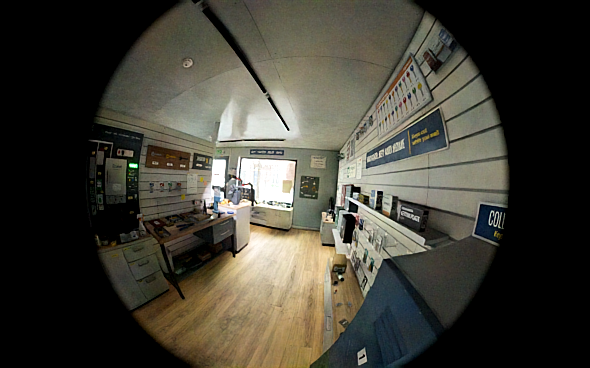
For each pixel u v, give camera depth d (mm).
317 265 2053
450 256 101
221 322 628
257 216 4109
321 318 902
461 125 179
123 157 439
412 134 567
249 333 602
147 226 703
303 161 3891
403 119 639
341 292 924
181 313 463
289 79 1017
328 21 352
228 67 776
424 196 468
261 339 558
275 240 2956
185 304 620
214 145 2038
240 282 1379
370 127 1324
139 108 764
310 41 550
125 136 415
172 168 1211
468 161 172
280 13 310
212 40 419
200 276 1208
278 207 3771
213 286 1129
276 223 3613
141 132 630
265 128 2432
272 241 2883
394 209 615
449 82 155
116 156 335
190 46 378
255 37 499
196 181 1707
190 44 358
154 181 949
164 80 596
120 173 390
